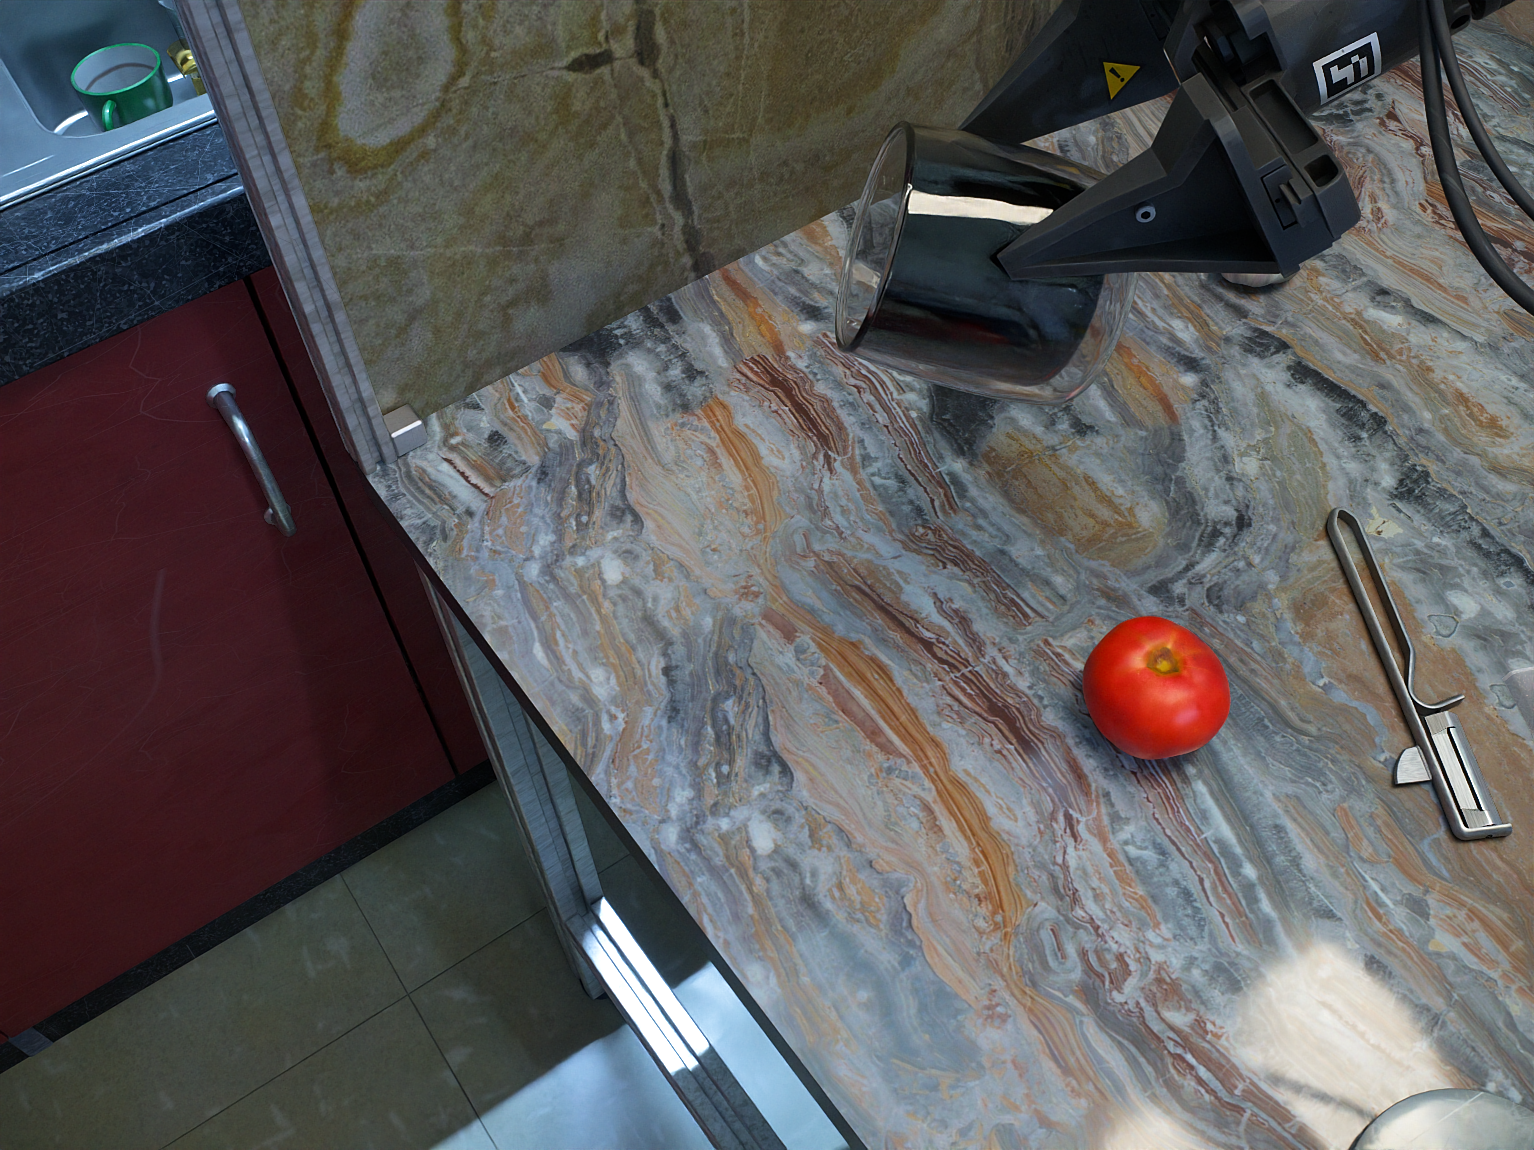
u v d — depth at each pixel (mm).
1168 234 417
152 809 1172
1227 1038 554
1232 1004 562
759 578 697
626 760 636
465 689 929
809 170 828
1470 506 717
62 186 822
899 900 593
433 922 1422
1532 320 800
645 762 636
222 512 1001
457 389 769
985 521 716
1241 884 594
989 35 846
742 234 829
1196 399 766
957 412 762
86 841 1148
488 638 678
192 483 966
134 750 1110
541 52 655
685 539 713
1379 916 584
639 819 618
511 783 985
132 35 1184
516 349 777
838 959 578
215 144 843
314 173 623
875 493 729
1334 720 642
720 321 809
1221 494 724
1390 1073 544
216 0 526
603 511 725
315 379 971
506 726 929
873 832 613
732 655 670
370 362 717
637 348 797
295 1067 1333
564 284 766
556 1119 1301
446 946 1406
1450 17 393
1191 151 376
